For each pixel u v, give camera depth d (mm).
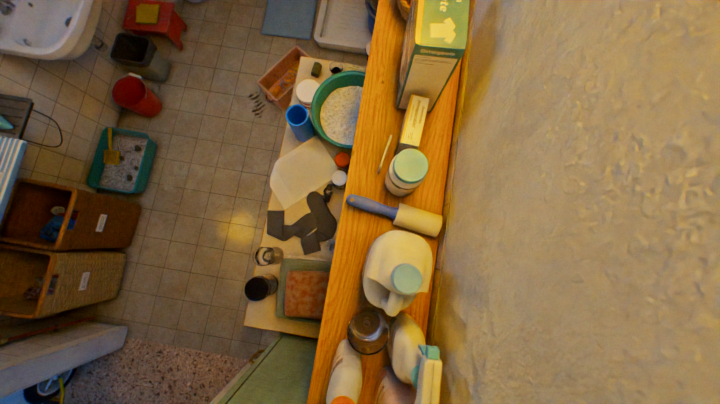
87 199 1711
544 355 278
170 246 2131
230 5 2414
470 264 489
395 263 452
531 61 399
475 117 588
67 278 1671
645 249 198
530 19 422
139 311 2066
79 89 1940
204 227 2151
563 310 264
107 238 1911
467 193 561
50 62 1747
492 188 454
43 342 1639
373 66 748
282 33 2368
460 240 556
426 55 523
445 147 717
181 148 2238
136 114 2278
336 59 2344
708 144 172
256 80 2318
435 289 649
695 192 174
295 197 1268
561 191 293
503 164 430
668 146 195
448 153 715
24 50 1425
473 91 629
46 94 1754
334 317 660
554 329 271
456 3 510
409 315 652
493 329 380
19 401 1897
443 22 505
